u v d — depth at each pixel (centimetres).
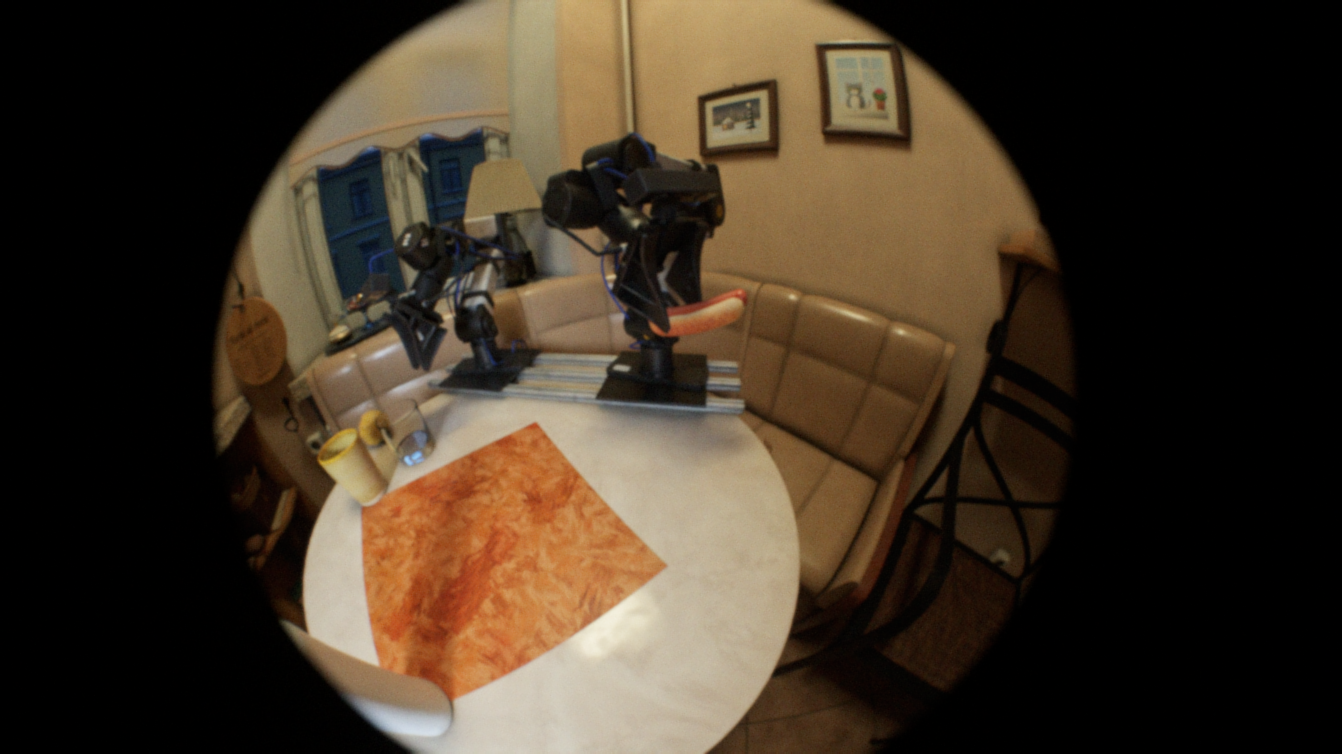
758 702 50.4
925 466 64.6
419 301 38.5
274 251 39.6
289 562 48.4
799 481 68.8
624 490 37.4
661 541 30.8
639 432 47.2
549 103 74.3
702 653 19.9
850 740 30.2
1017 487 38.0
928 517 65.9
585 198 28.1
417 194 83.0
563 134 81.0
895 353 56.4
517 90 77.6
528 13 49.6
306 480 62.0
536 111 79.3
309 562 20.9
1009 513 40.1
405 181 77.8
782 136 60.4
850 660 54.0
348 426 62.0
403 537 28.8
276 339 43.1
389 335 66.8
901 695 36.0
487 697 15.1
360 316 87.2
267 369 42.4
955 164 30.3
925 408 52.9
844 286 69.3
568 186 26.4
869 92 35.1
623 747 12.5
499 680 16.8
